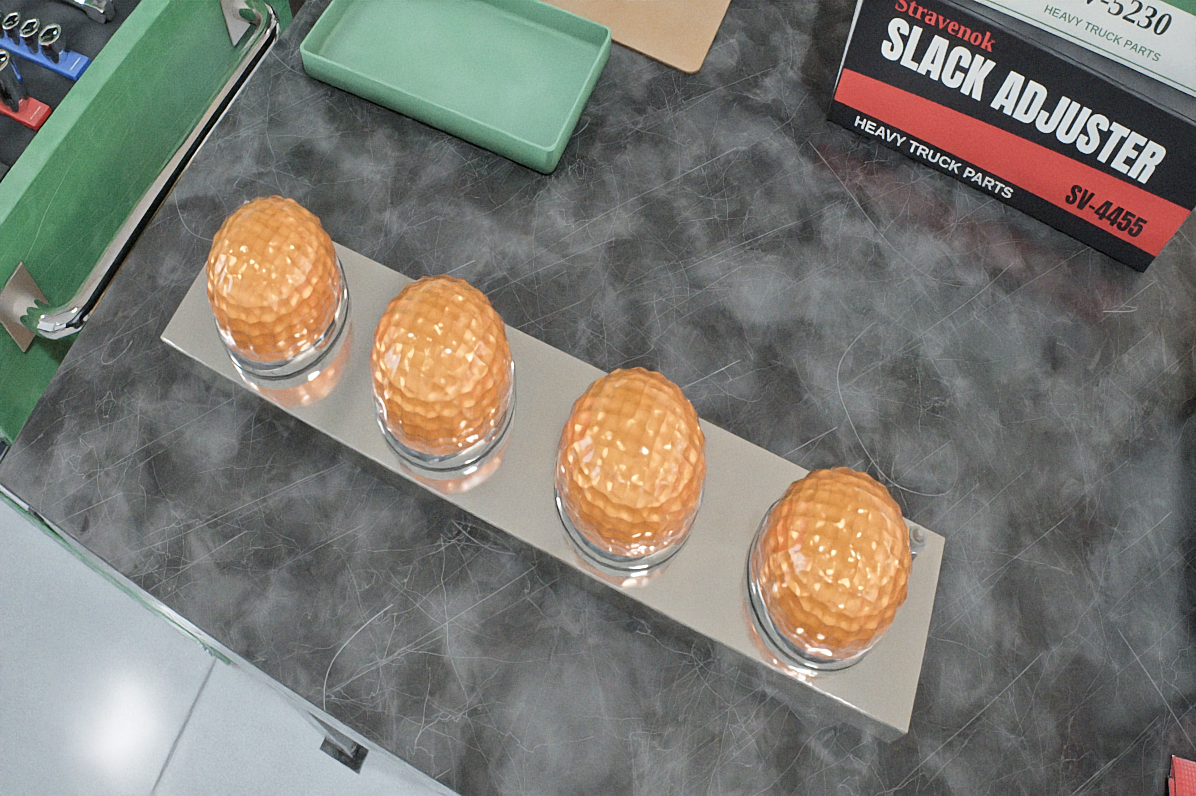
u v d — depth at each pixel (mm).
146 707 1408
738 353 597
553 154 642
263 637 504
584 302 611
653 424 462
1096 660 509
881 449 569
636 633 514
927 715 495
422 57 705
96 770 1357
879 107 660
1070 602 526
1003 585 530
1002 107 606
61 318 671
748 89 705
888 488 557
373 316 568
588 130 679
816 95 705
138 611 1479
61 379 573
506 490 520
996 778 479
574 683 500
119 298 602
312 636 506
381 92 670
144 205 721
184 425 561
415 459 518
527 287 615
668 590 496
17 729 1375
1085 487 561
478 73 698
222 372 547
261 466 551
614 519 466
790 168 670
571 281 618
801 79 713
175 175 743
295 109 682
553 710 493
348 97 688
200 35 809
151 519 532
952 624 519
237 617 509
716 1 745
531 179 656
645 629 515
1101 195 613
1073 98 571
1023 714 495
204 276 578
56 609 1471
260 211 516
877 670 479
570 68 703
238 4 834
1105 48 553
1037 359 604
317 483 548
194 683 1431
